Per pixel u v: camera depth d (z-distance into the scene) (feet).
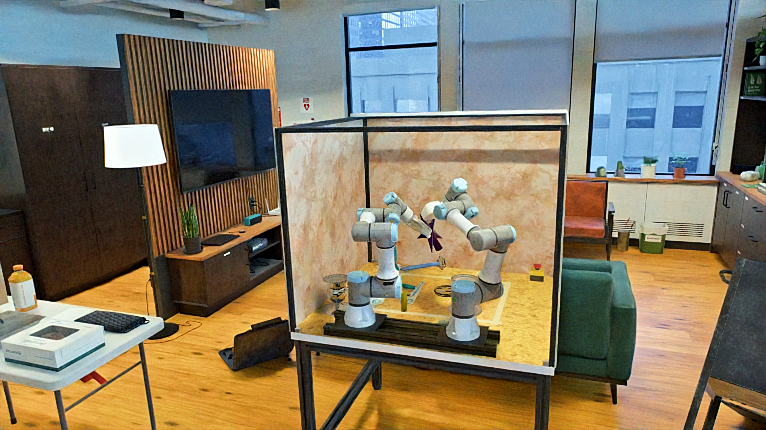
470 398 10.049
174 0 17.271
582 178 19.036
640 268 16.805
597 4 18.424
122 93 17.218
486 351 6.305
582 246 19.304
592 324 9.319
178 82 14.030
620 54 18.368
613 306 9.216
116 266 17.372
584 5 18.230
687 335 12.259
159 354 12.194
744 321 7.281
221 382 10.907
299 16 22.068
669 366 10.946
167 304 14.089
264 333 11.011
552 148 8.425
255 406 10.023
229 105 15.646
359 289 6.791
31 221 14.568
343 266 8.804
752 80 16.763
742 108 17.211
